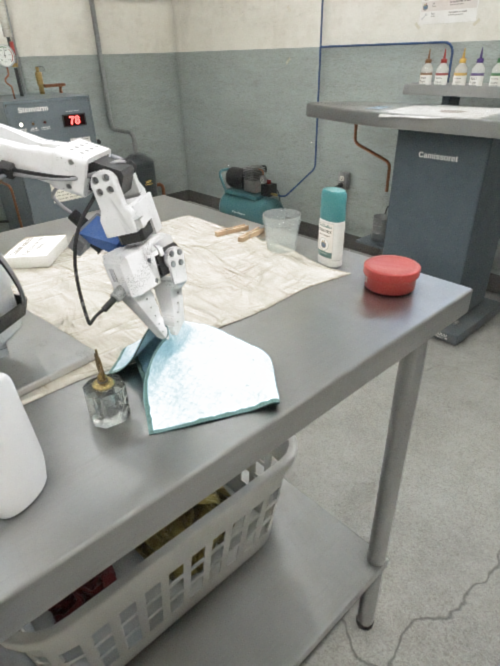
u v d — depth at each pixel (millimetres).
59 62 3316
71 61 3365
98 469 407
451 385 1927
